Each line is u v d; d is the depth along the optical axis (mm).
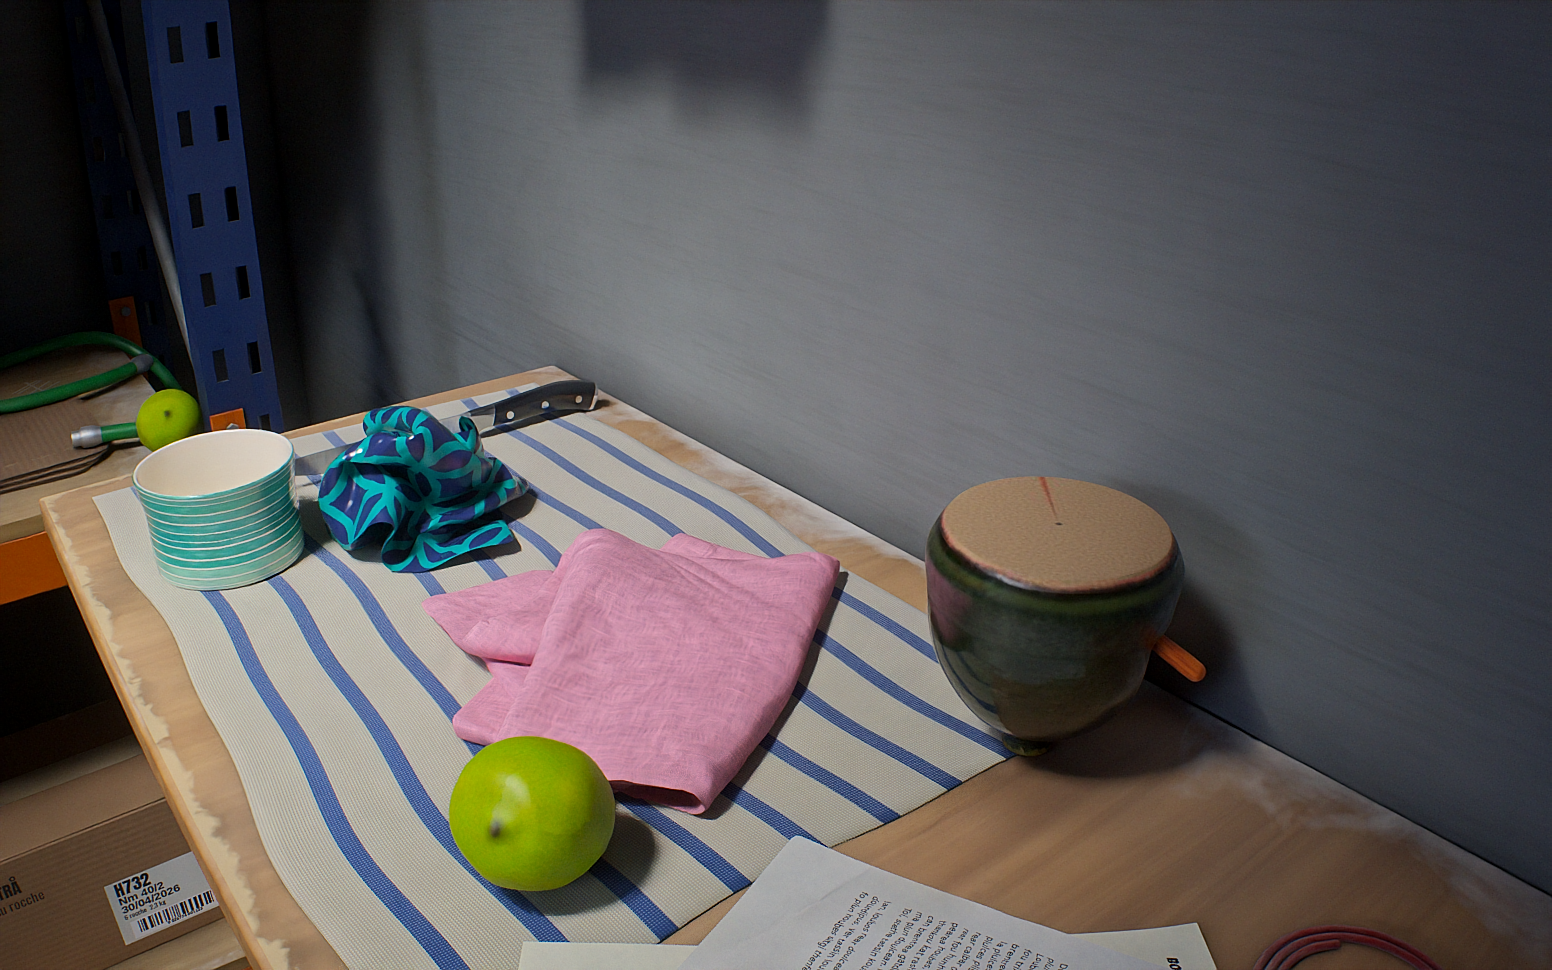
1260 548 593
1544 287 450
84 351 1481
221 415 1138
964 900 515
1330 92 499
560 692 609
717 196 865
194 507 713
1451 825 543
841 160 755
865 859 541
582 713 601
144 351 1479
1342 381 534
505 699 639
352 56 1338
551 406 990
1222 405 589
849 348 798
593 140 975
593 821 494
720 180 857
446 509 813
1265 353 562
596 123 965
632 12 886
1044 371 674
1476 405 486
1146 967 477
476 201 1172
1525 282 455
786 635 670
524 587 743
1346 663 569
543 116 1028
